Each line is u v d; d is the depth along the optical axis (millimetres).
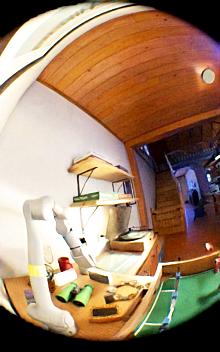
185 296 90
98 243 889
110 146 1773
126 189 1767
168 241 1907
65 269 429
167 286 188
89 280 359
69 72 799
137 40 447
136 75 925
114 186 1482
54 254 520
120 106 1437
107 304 172
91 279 370
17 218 432
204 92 936
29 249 165
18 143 554
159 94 1197
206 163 5928
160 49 506
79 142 1131
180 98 1207
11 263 259
